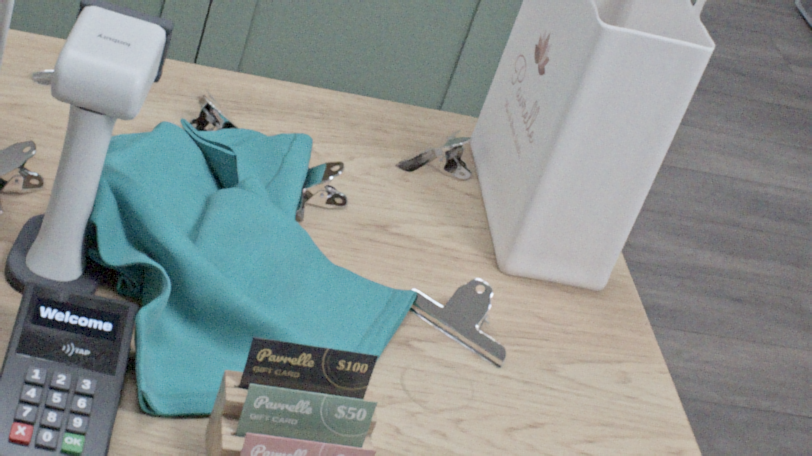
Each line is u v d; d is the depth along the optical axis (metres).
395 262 1.301
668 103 1.249
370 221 1.341
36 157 1.282
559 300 1.321
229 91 1.457
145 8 2.506
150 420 1.064
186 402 1.080
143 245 1.166
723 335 2.728
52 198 1.128
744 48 3.803
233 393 1.023
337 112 1.480
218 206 1.240
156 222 1.148
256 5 2.524
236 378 1.036
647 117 1.255
